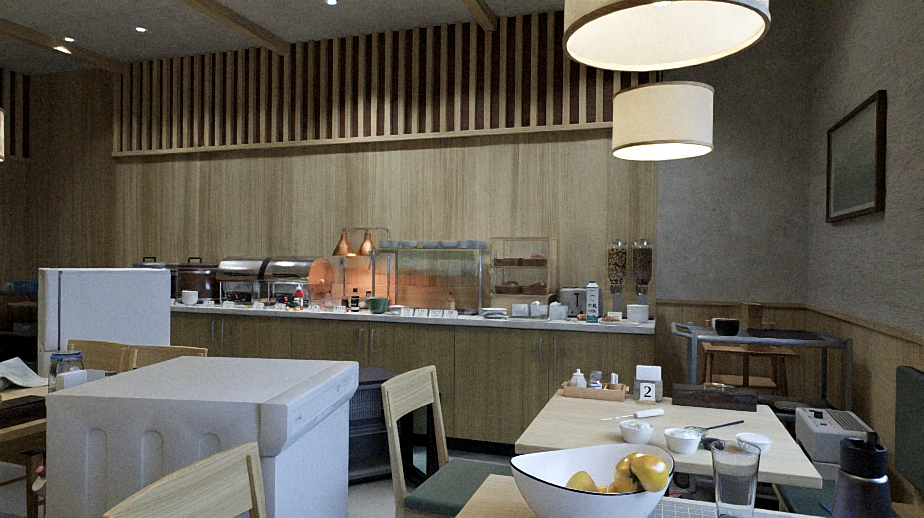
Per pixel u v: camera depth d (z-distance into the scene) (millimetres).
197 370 1850
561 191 4230
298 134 4861
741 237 3862
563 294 3864
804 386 3749
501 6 4153
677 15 1065
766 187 3814
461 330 3736
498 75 4362
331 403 1774
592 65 1057
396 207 4639
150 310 3428
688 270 3965
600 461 1248
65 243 5754
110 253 5574
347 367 1938
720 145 3899
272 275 4428
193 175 5263
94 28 4643
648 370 2191
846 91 2997
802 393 3753
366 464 3377
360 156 4738
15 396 2137
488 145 4400
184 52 5161
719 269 3904
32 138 5889
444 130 4457
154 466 1485
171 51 5140
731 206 3880
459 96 4418
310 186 4885
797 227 3759
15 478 2774
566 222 4220
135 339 3382
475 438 3710
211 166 5201
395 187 4641
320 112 4795
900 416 2047
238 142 5049
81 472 1503
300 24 4513
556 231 4243
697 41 1045
